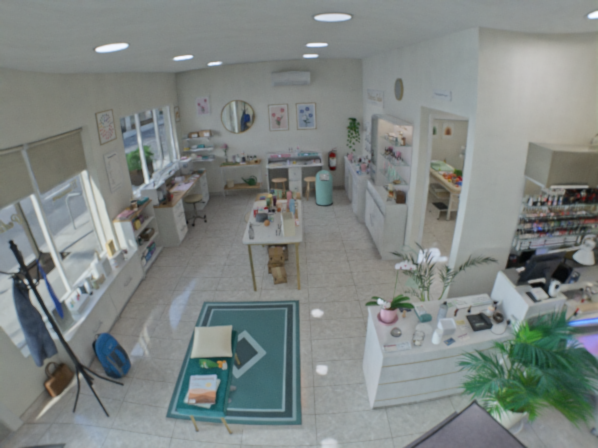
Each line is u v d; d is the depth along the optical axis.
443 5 1.497
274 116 6.668
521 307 1.950
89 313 2.798
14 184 2.268
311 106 6.586
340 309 3.597
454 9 1.551
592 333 2.026
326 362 2.883
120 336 3.164
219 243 5.203
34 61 1.971
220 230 5.654
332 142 6.941
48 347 1.887
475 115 2.232
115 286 3.416
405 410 2.289
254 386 2.634
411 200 4.008
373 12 1.860
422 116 3.442
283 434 2.171
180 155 6.726
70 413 2.166
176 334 3.258
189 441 2.064
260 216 4.074
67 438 1.977
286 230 3.662
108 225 3.888
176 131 6.457
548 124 2.219
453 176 5.664
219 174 7.217
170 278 4.282
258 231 3.855
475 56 2.055
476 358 1.872
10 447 1.953
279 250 4.316
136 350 2.987
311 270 4.374
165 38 2.228
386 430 2.134
